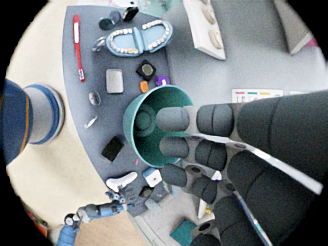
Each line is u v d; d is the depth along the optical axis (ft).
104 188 3.513
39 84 1.425
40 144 1.607
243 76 1.025
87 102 1.114
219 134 0.224
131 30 1.187
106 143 1.361
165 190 2.415
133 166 1.714
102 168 1.330
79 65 0.916
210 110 0.231
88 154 1.178
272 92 0.798
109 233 3.464
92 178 3.163
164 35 1.164
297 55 0.408
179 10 1.211
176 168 0.323
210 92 1.479
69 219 0.617
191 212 1.856
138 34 1.246
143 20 1.365
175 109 0.287
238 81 1.099
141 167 1.834
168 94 1.397
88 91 1.099
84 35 0.848
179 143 0.321
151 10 1.628
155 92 1.347
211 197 0.223
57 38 1.558
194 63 1.499
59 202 1.994
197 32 0.662
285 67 0.580
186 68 1.651
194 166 0.346
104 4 1.263
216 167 0.246
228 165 0.207
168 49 1.778
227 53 1.059
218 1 0.736
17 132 0.535
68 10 0.508
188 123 0.273
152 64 1.698
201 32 0.684
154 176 1.808
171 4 1.237
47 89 1.572
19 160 1.049
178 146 0.317
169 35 1.195
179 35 1.469
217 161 0.240
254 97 0.996
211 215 1.653
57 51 1.738
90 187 3.077
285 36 0.420
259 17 0.525
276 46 0.562
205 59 1.333
